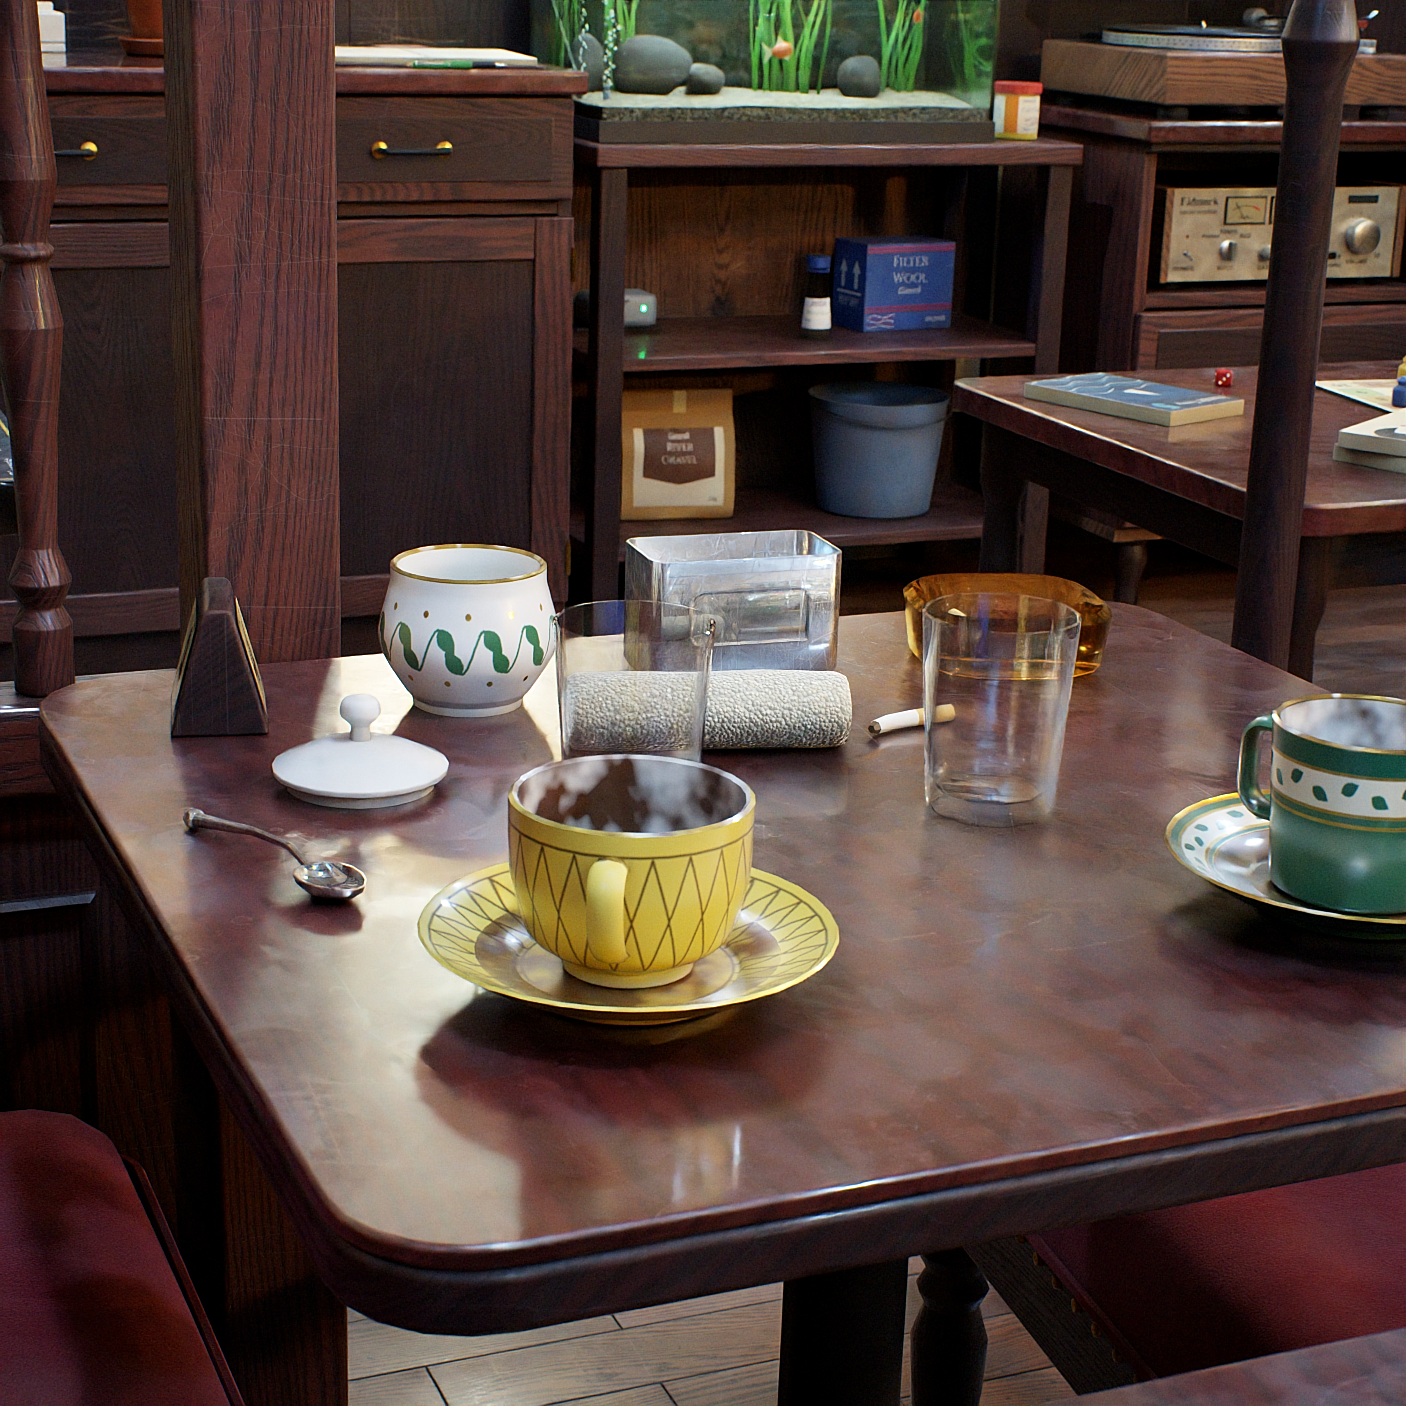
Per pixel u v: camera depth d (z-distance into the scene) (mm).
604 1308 724
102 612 3266
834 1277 1093
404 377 3339
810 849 1015
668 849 826
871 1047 838
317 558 1286
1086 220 3813
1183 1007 877
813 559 1227
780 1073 817
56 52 3321
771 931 898
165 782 1067
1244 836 1010
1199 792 1098
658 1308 1904
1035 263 3736
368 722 1059
